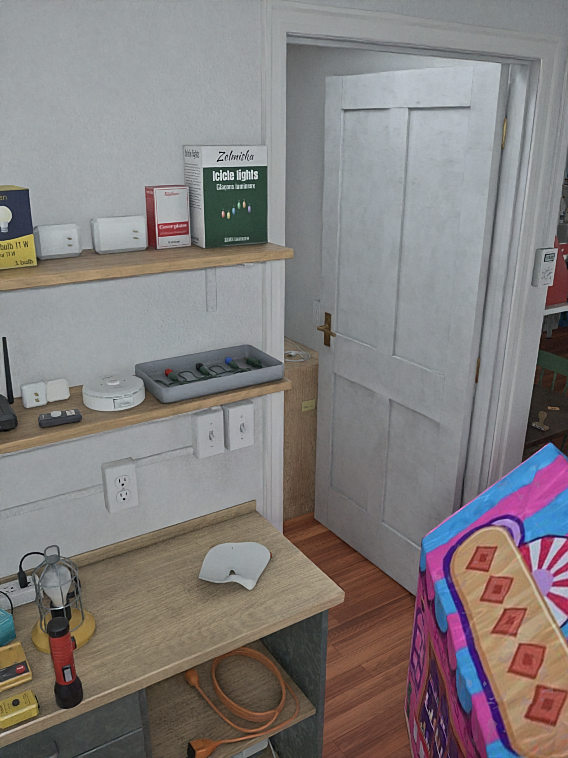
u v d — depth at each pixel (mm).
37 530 1475
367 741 2087
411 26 1575
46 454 1432
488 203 2063
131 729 1295
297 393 3073
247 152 1327
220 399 1367
